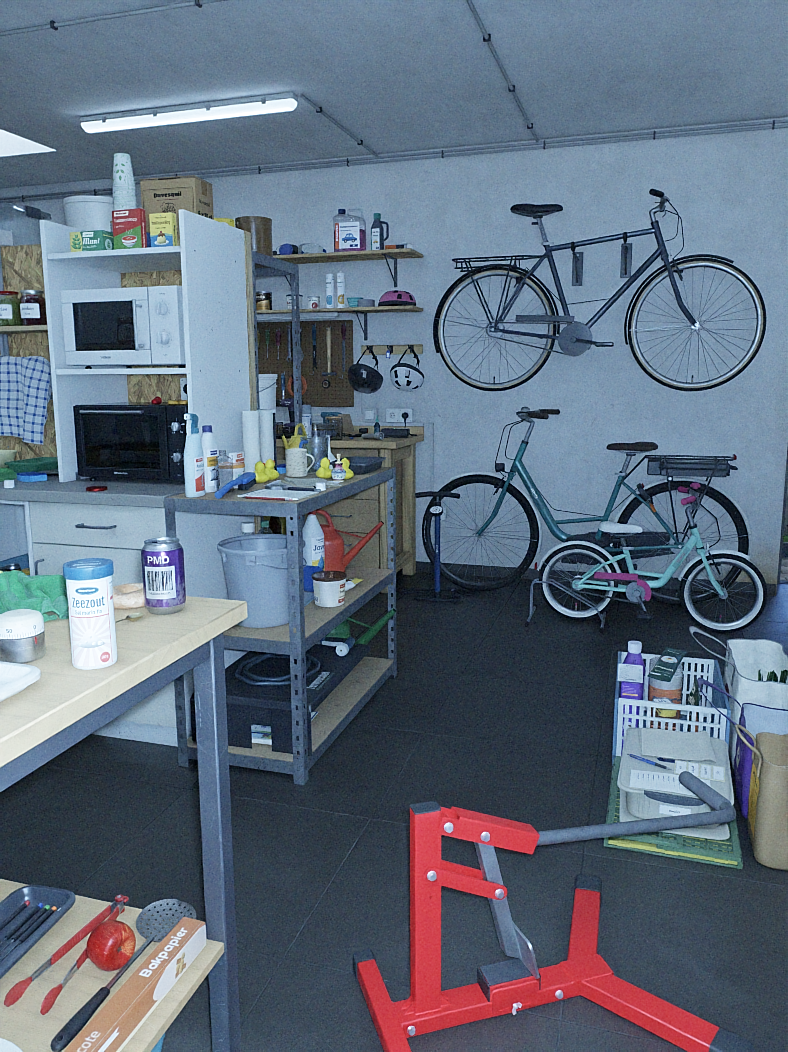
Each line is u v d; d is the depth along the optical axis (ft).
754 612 13.134
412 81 12.351
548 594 14.101
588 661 12.074
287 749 8.649
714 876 6.901
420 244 16.461
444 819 5.067
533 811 7.944
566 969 5.647
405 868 7.041
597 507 16.278
